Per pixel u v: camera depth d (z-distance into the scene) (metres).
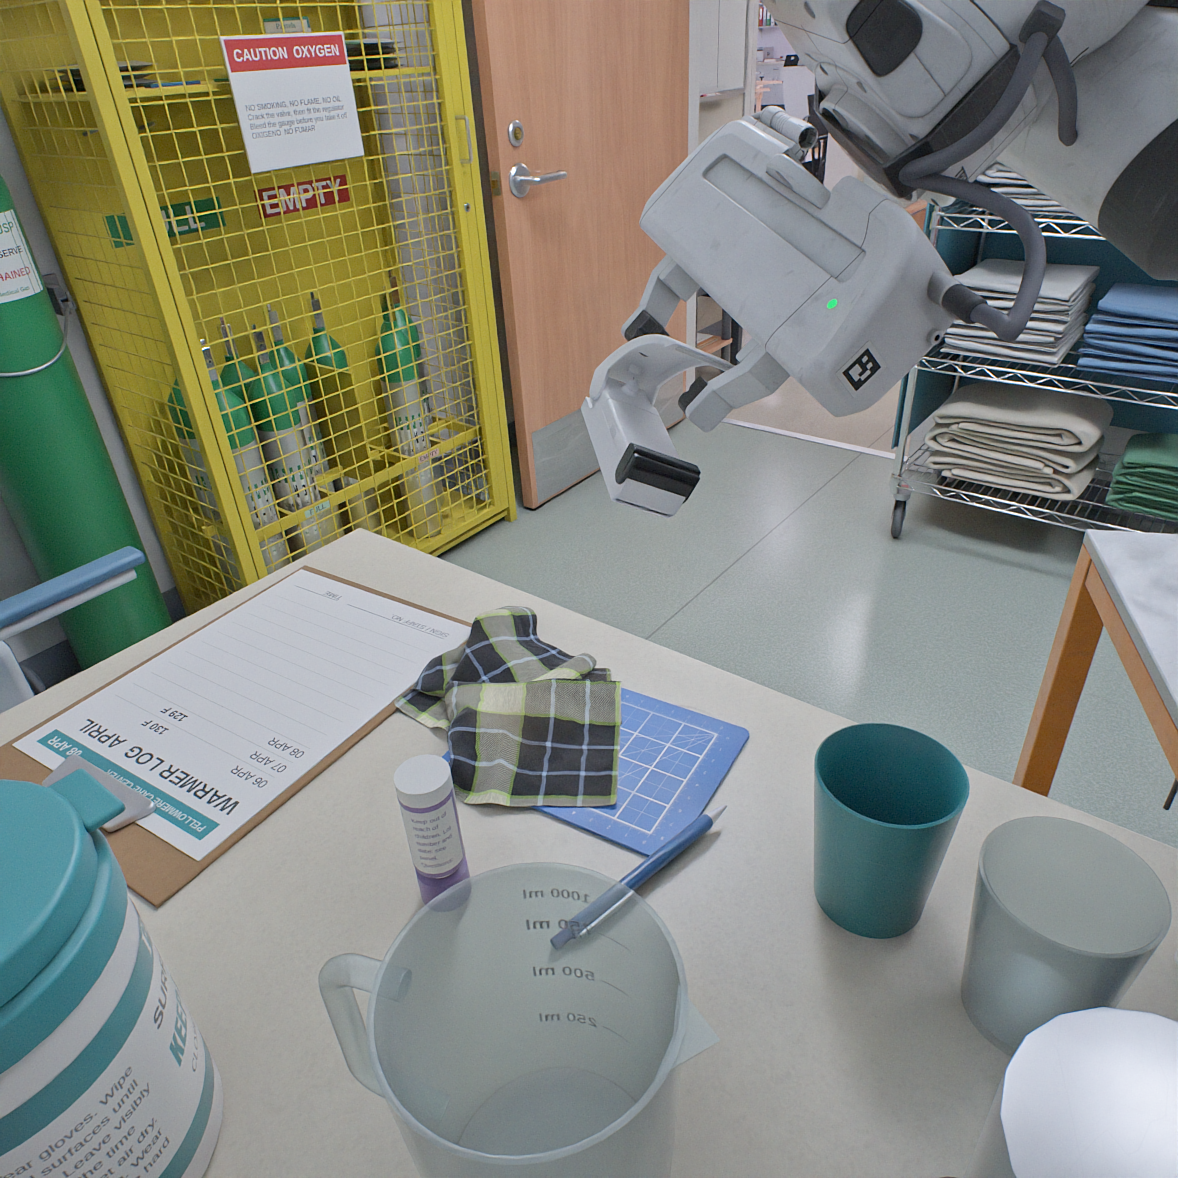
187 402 1.859
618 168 2.706
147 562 2.100
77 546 1.923
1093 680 2.014
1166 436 2.270
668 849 0.512
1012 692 1.993
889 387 0.364
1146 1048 0.226
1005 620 2.230
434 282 2.809
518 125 2.315
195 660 0.713
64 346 1.799
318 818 0.565
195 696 0.673
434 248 2.502
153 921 0.504
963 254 2.421
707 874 0.511
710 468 3.098
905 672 2.074
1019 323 0.313
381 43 2.079
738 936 0.475
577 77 2.449
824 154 5.245
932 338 0.355
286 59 1.792
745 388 0.398
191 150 2.083
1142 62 0.378
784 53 16.132
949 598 2.328
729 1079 0.411
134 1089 0.336
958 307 0.330
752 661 2.141
